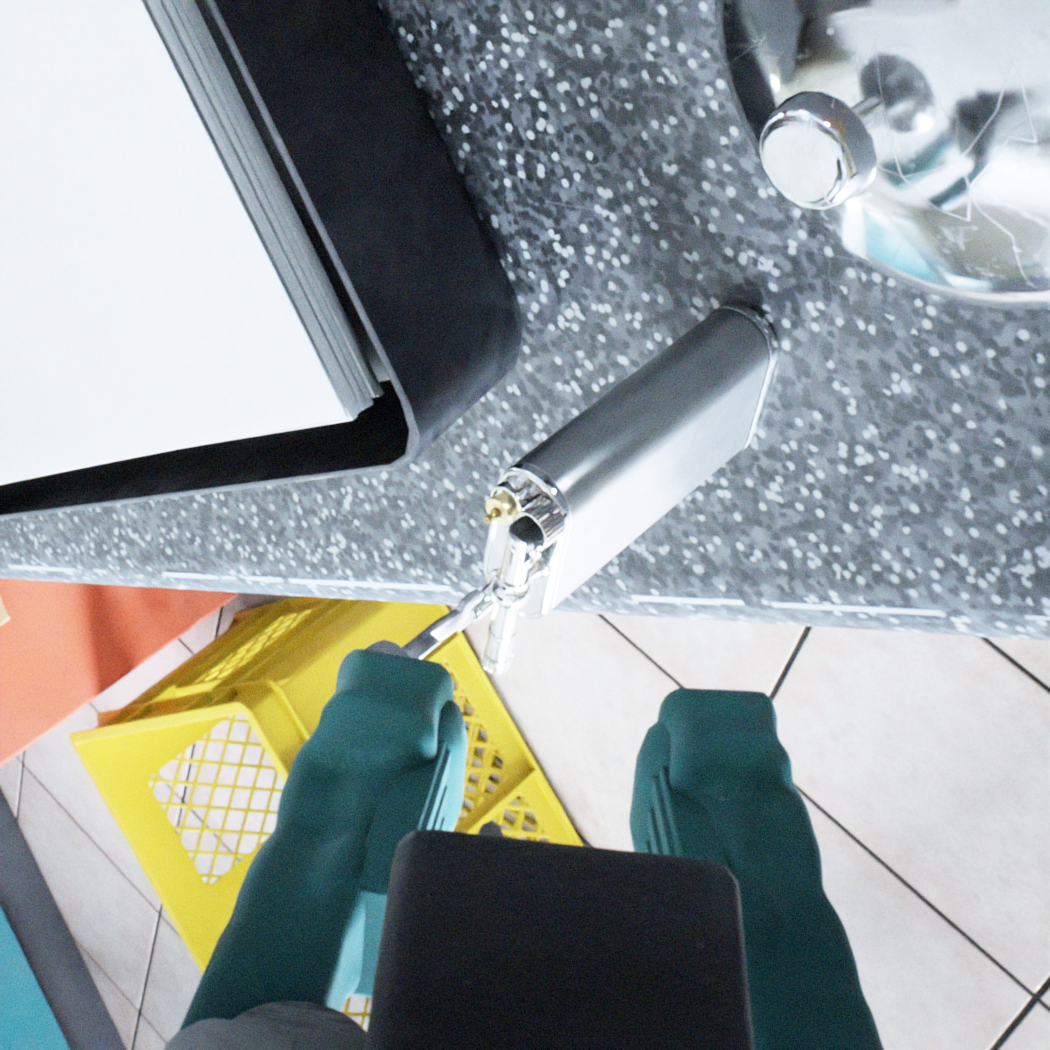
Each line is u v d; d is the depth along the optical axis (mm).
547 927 179
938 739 1656
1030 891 1651
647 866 187
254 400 395
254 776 2518
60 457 462
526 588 321
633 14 349
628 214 369
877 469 351
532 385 407
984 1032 1759
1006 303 271
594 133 367
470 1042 165
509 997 170
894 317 335
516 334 392
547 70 369
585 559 334
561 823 2062
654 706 1901
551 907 181
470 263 387
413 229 380
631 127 360
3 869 3098
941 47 247
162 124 379
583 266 383
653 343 378
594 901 182
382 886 238
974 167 251
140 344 417
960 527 343
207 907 2238
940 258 266
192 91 371
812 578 373
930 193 256
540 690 2019
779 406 362
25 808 3081
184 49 373
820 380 352
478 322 385
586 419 332
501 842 189
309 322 376
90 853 2975
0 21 405
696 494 386
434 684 266
